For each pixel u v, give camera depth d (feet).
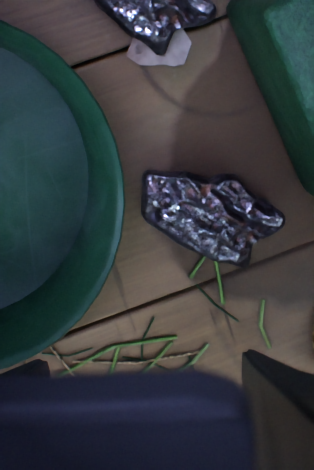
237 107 1.306
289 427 0.366
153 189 1.251
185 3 1.185
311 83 1.058
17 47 1.107
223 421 0.169
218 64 1.279
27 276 1.270
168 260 1.341
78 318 1.175
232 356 1.420
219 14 1.260
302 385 0.390
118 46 1.230
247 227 1.297
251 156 1.333
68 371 1.337
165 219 1.261
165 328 1.372
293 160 1.312
